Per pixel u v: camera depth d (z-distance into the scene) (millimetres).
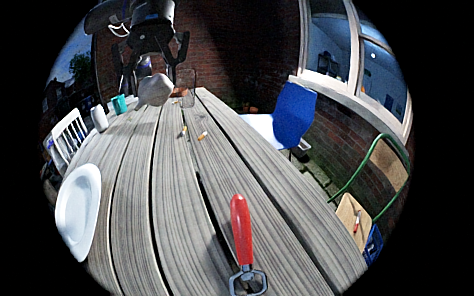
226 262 88
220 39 1519
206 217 136
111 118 424
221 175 195
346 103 633
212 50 1612
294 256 83
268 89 1772
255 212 142
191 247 101
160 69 1521
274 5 814
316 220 116
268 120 954
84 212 73
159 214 131
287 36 996
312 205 138
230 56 1762
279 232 115
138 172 186
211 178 189
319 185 910
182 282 59
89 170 138
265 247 101
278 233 114
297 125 734
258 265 82
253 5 1131
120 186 153
